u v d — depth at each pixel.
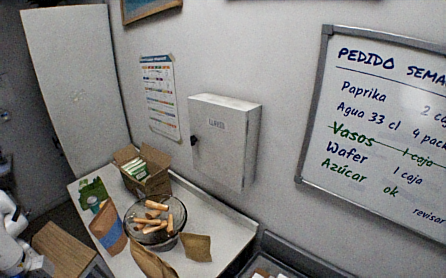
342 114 0.413
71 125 0.975
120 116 1.228
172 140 0.986
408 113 0.308
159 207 0.755
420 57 0.247
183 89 0.758
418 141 0.312
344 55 0.348
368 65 0.325
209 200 0.944
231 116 0.546
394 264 0.459
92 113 1.059
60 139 0.945
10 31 1.032
